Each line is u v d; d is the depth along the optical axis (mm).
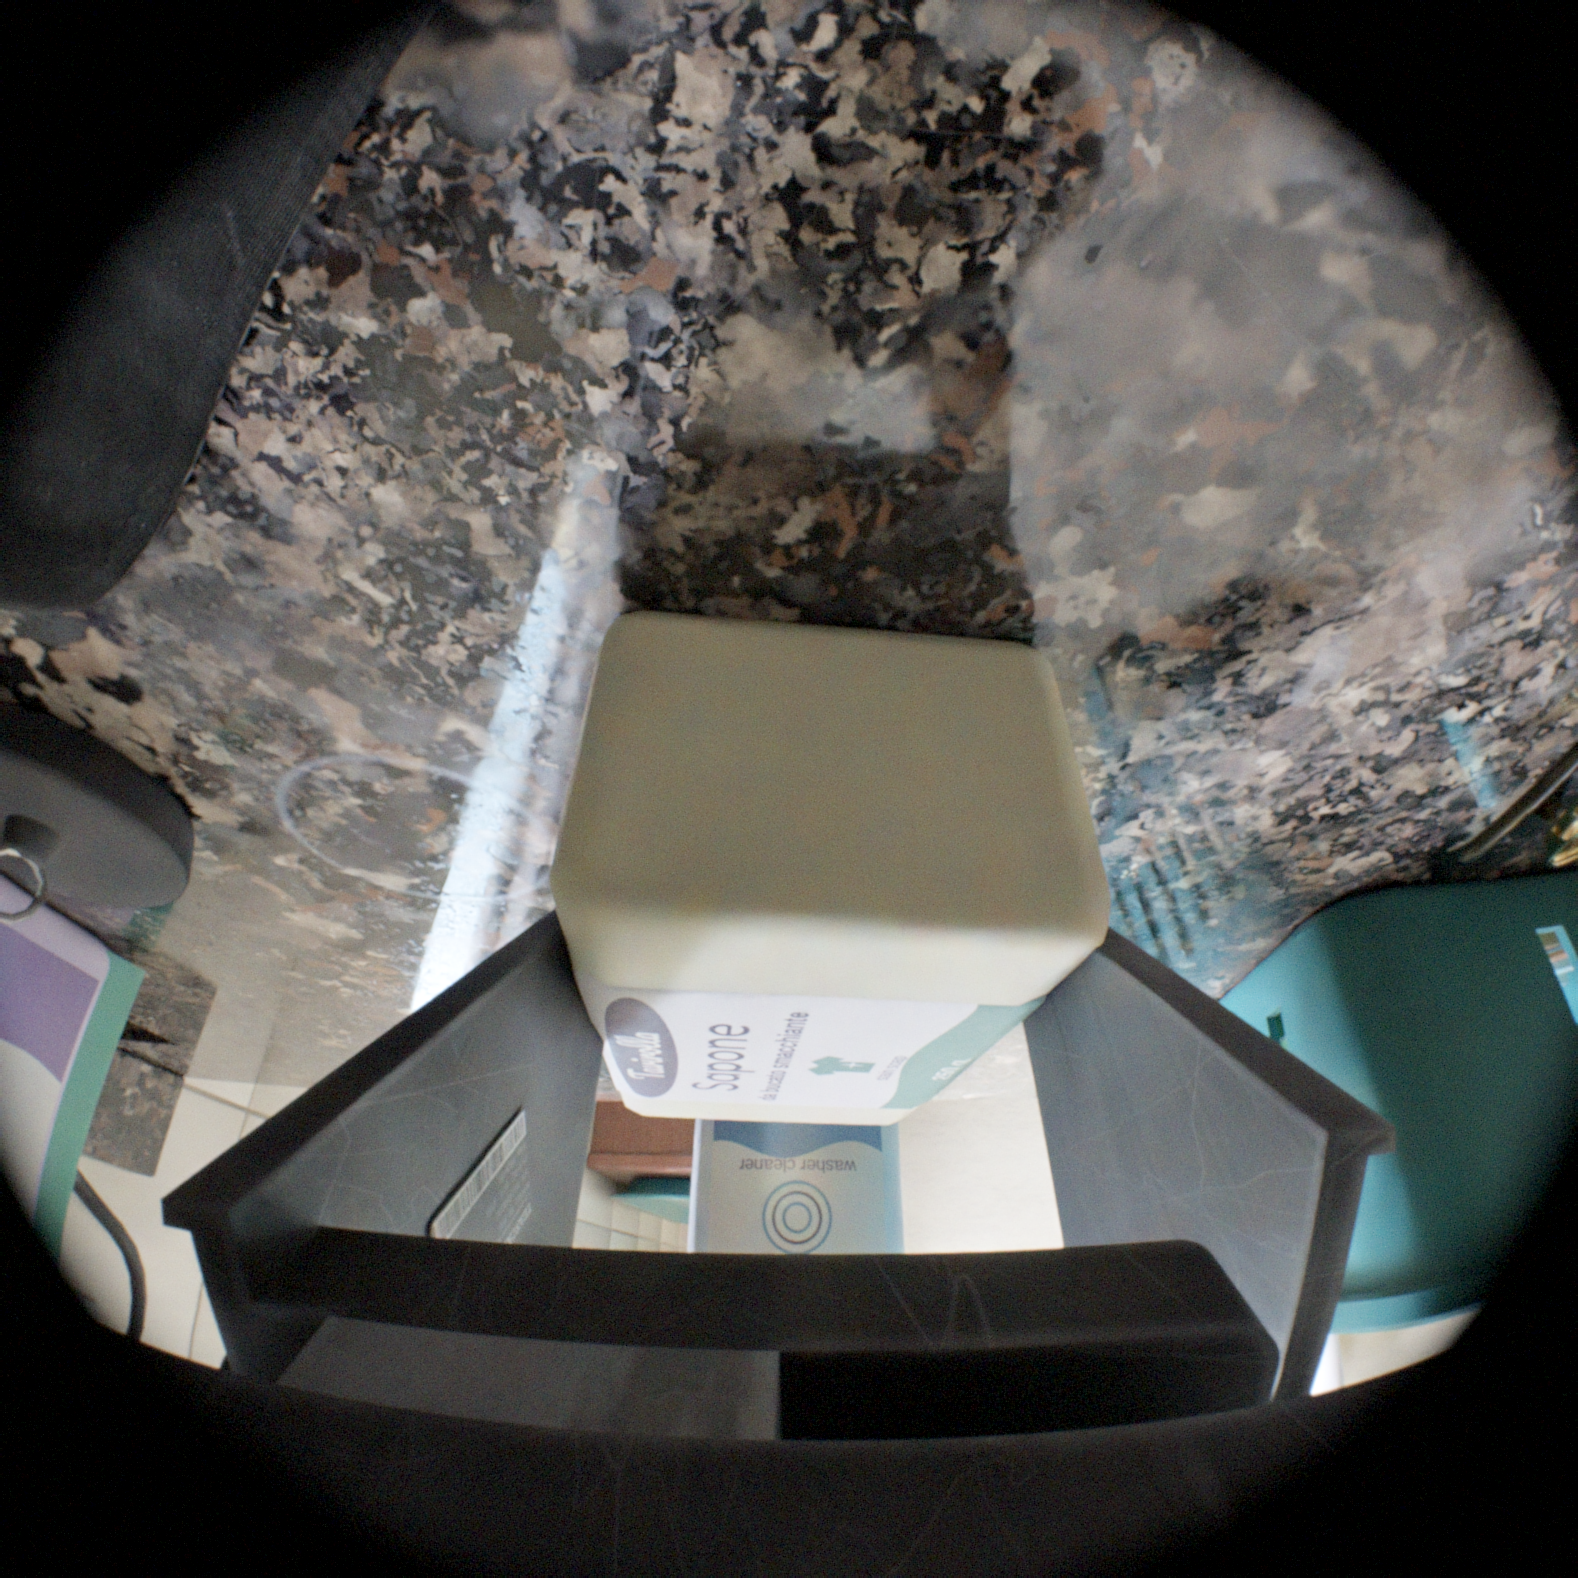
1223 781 120
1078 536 83
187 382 63
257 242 52
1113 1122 70
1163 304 62
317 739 115
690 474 77
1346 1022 141
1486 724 106
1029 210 56
